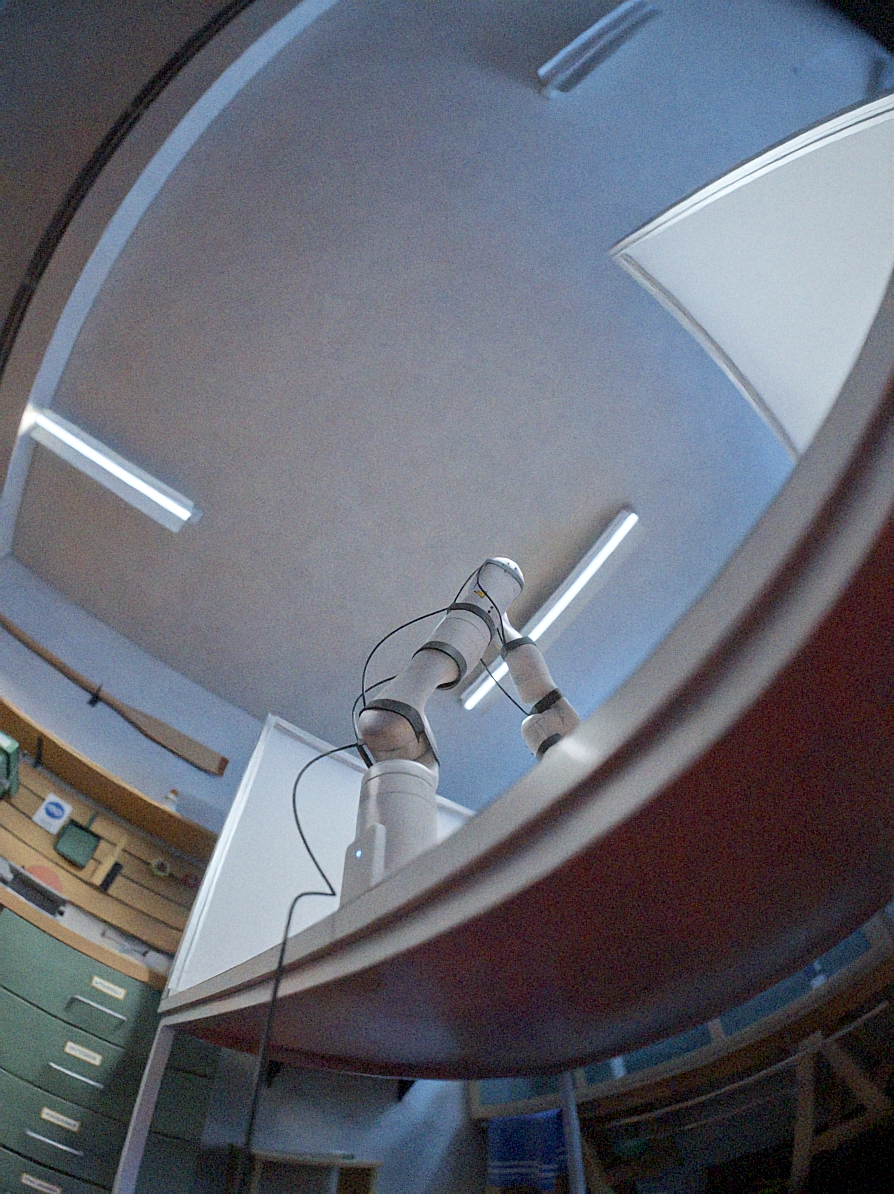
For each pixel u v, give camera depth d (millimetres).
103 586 2008
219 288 1456
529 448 1691
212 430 1700
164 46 836
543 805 216
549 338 1507
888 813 257
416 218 1331
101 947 660
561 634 2021
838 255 348
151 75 926
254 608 2022
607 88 946
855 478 134
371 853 382
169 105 937
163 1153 305
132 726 1744
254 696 2228
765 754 201
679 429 1608
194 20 765
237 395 1641
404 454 1725
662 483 1710
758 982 541
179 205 1285
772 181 330
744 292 656
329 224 1349
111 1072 421
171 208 1288
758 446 1594
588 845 184
